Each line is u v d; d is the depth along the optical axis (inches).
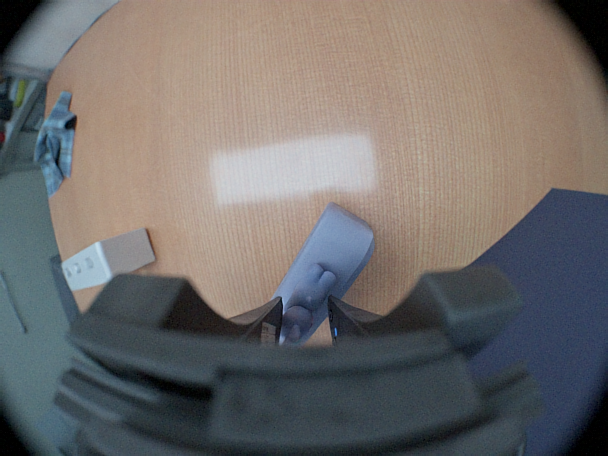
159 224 10.02
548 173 5.86
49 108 10.12
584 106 4.00
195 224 9.59
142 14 7.02
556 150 5.43
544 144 5.59
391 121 7.09
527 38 4.15
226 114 8.07
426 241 7.95
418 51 6.03
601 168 4.46
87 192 10.81
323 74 7.04
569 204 4.52
